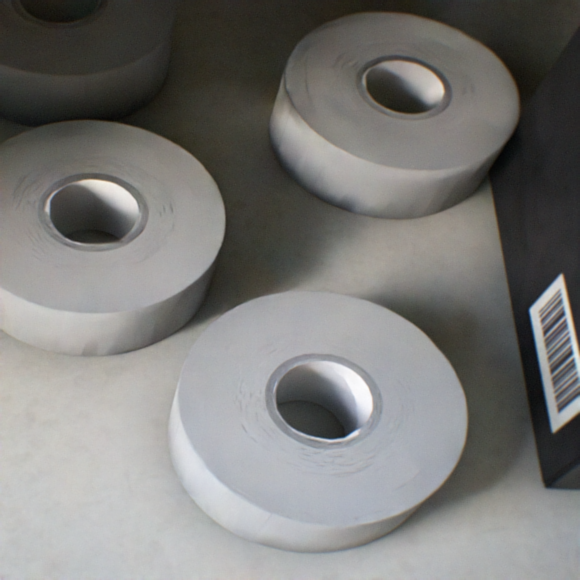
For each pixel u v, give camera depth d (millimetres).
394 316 387
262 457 352
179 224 399
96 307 376
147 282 384
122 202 414
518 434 408
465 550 381
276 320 381
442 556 379
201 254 393
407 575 374
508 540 385
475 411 412
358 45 459
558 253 398
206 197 407
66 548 367
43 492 377
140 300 379
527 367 419
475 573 377
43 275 381
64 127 418
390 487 351
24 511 372
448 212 463
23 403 394
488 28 528
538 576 379
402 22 470
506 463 401
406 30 467
